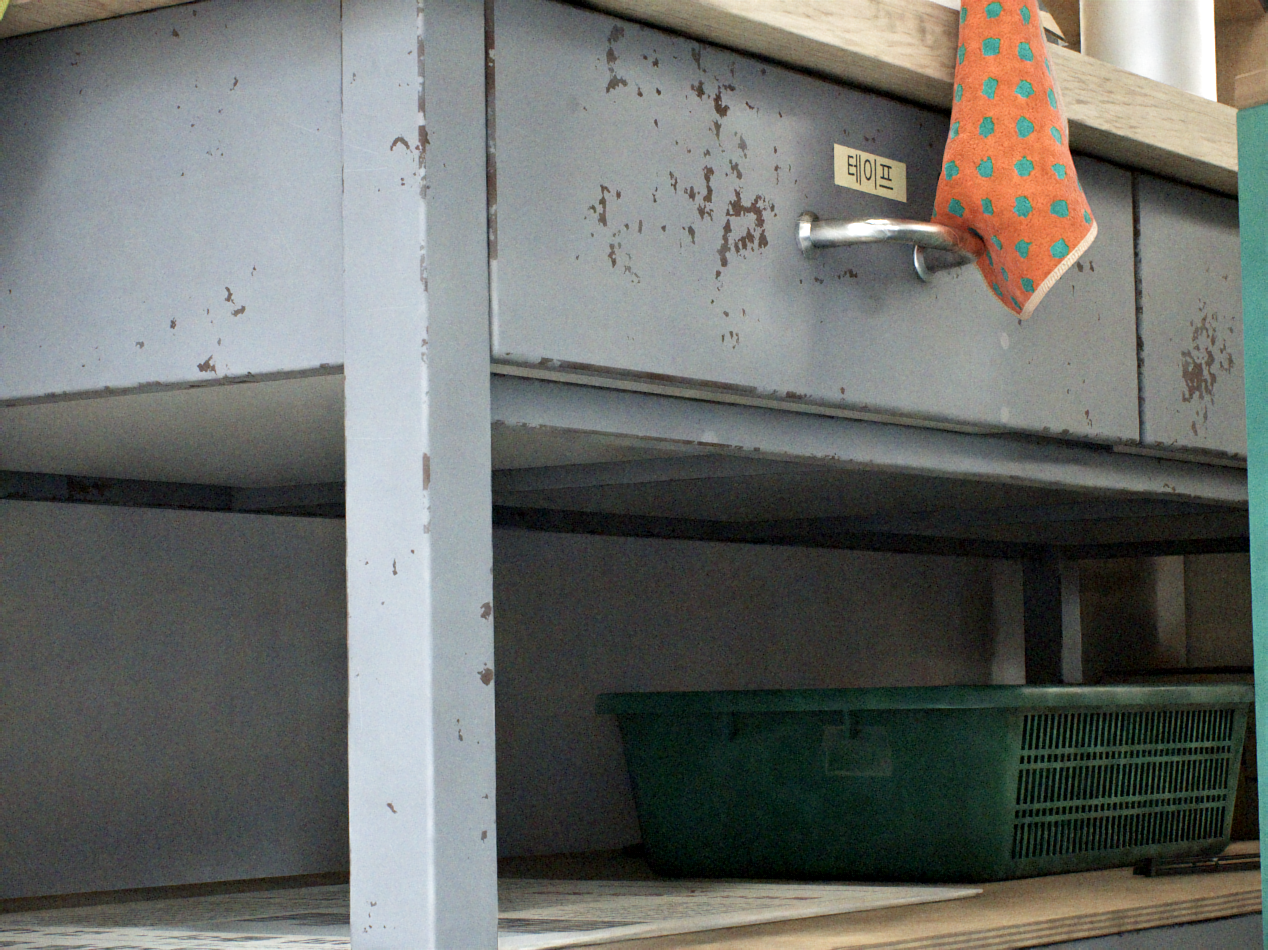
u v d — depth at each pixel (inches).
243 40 47.23
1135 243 63.99
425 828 44.01
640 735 75.70
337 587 85.11
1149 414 63.87
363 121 45.36
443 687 44.36
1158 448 64.76
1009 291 55.12
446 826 44.23
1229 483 68.62
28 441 62.60
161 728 79.15
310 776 83.74
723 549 100.98
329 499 75.96
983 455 59.41
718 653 100.38
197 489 76.82
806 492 81.79
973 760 70.57
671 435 50.74
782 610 103.70
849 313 54.24
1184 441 65.18
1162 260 64.82
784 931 57.02
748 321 51.54
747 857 74.21
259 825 81.96
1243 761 90.41
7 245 49.96
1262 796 54.63
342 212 45.54
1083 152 62.64
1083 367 61.53
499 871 80.11
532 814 91.74
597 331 47.98
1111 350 62.60
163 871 78.91
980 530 101.44
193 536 80.54
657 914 59.84
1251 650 114.60
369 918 44.51
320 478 73.86
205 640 80.68
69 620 76.72
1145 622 126.21
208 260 47.41
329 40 46.24
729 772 74.30
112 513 78.16
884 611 109.18
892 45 53.65
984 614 115.14
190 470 70.74
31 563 75.78
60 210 49.31
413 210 44.72
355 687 44.88
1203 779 79.81
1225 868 73.85
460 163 45.40
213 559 81.11
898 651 109.81
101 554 77.76
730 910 60.63
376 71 45.26
